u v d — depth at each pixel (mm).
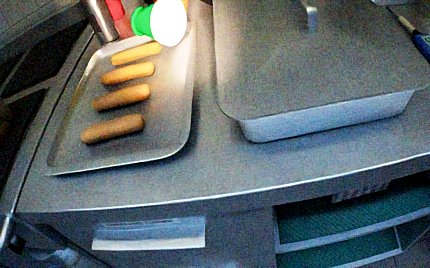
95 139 369
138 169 334
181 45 491
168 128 364
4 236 355
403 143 260
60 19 806
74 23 826
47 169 350
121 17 680
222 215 364
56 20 807
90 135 367
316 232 607
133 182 323
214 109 366
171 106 390
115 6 651
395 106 264
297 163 285
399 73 236
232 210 308
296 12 345
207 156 321
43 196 347
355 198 628
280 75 272
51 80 604
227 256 507
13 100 621
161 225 389
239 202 294
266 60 293
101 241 402
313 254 871
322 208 640
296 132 293
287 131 291
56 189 349
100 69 523
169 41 470
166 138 353
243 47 318
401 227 777
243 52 312
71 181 351
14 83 668
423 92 293
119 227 400
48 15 821
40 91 561
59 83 576
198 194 292
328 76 255
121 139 375
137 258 526
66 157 384
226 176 298
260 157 302
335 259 836
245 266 571
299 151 293
